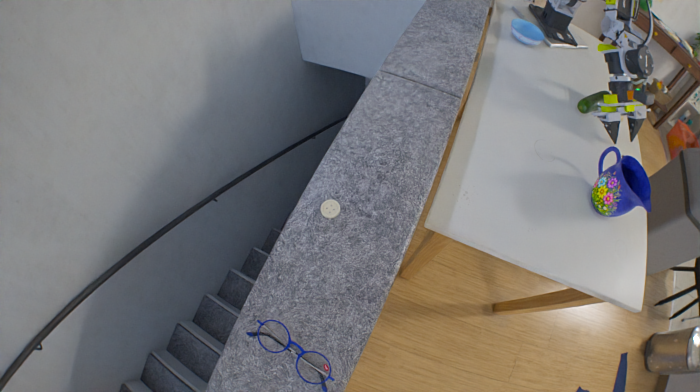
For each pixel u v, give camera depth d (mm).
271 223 2481
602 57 703
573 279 418
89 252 772
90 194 734
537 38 673
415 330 1058
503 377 961
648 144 1483
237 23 1151
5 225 344
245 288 1966
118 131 789
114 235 903
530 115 563
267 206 2292
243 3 1110
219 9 997
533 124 552
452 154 516
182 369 1327
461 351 1018
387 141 454
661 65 1300
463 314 1080
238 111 1487
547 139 537
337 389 310
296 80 1936
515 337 1030
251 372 314
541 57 657
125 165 878
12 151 343
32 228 473
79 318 723
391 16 1313
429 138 457
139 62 756
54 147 520
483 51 647
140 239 1071
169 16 777
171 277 1370
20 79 297
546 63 647
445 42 565
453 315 1080
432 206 476
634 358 908
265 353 326
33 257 481
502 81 602
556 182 496
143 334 1188
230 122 1460
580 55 687
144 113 885
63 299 634
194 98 1128
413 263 863
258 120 1714
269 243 2475
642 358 897
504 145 527
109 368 905
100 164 749
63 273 636
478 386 953
